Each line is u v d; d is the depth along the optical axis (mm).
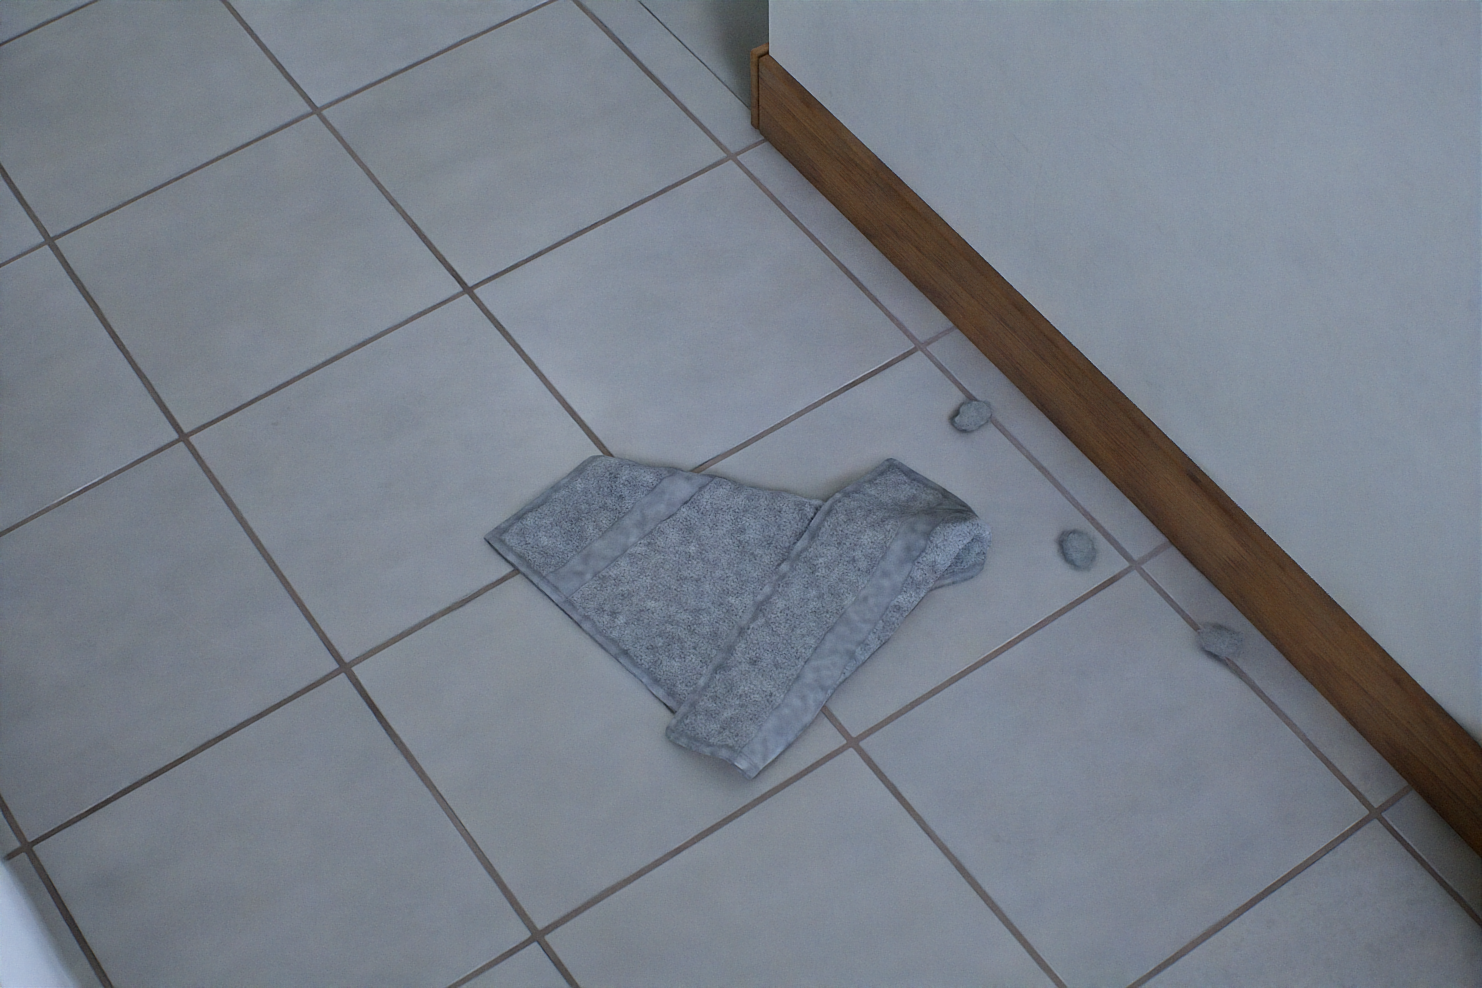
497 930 1518
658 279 1856
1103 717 1610
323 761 1595
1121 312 1625
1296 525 1563
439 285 1854
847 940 1512
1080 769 1586
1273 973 1492
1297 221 1399
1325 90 1315
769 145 1944
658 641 1641
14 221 1905
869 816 1566
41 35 2043
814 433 1761
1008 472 1738
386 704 1622
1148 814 1564
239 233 1891
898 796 1577
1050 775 1583
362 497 1729
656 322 1829
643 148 1943
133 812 1571
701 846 1554
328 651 1649
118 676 1637
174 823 1566
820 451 1751
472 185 1920
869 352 1808
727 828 1562
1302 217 1393
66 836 1560
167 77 2005
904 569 1663
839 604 1653
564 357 1808
